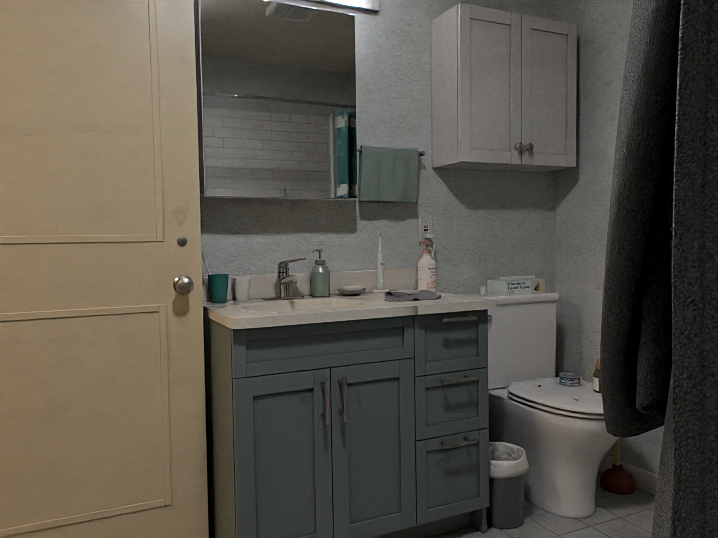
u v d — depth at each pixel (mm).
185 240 1889
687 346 340
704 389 336
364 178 2309
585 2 2644
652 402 433
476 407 2058
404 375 1920
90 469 1807
